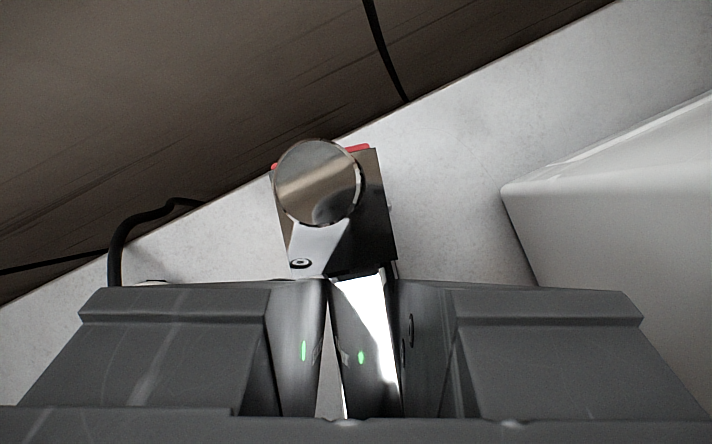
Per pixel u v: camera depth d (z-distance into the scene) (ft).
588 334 0.166
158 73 1.052
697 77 0.637
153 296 0.174
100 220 2.152
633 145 0.447
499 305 0.171
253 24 1.035
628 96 0.647
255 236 0.714
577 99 0.653
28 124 1.006
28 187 1.355
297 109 1.875
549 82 0.654
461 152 0.674
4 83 0.829
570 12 2.445
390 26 1.441
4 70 0.795
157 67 1.023
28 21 0.709
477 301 0.173
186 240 0.724
